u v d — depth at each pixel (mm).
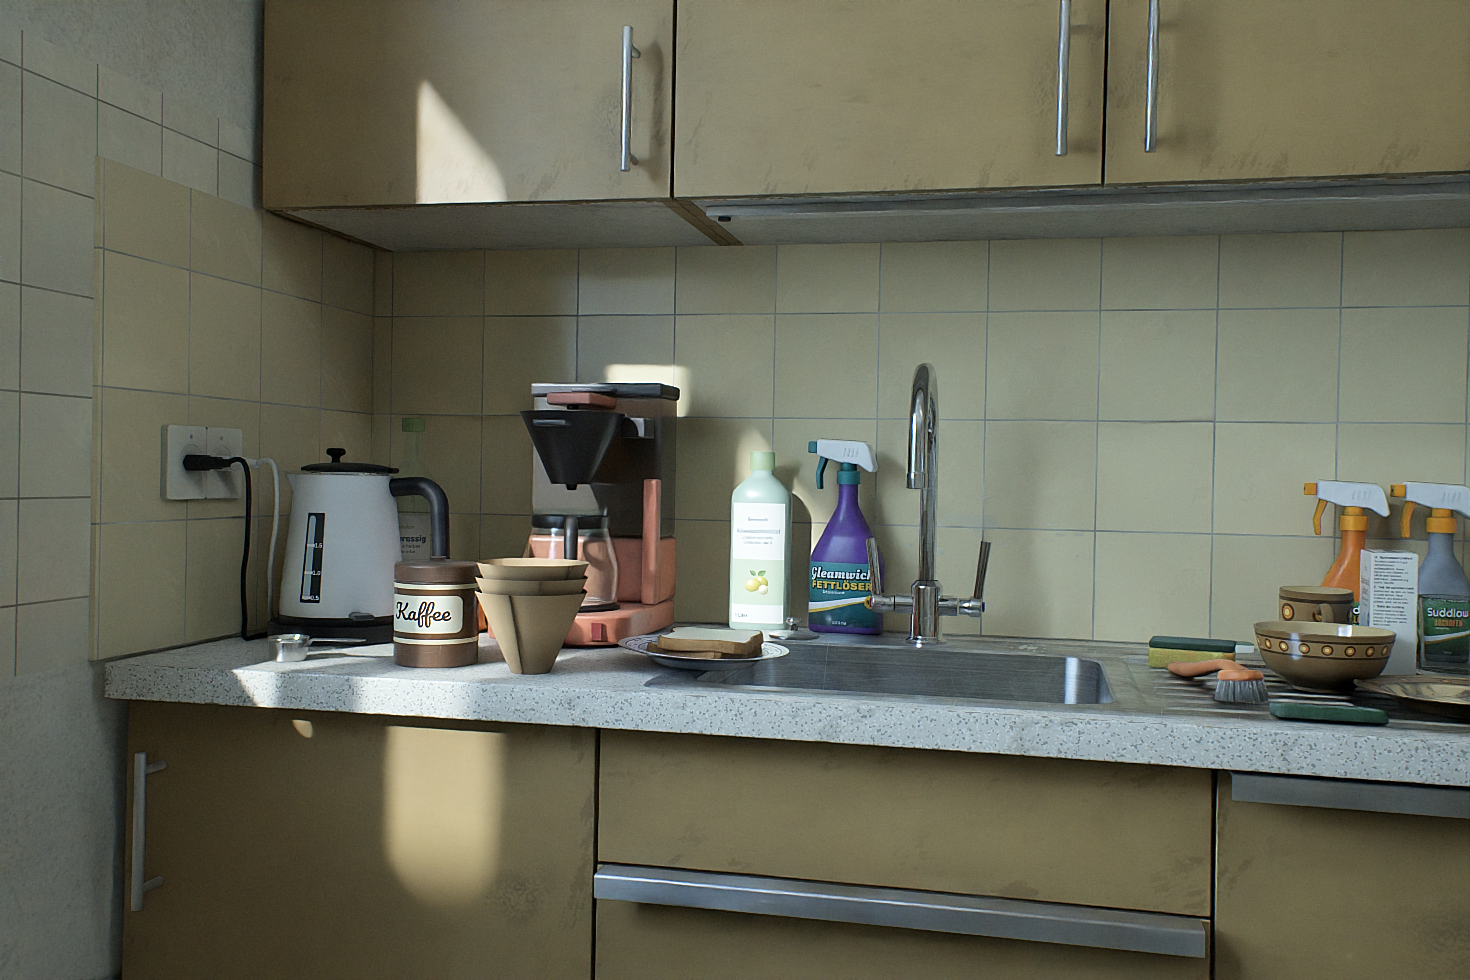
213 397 1650
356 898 1426
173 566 1581
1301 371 1750
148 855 1482
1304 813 1215
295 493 1666
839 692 1323
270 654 1481
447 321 2020
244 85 1716
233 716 1458
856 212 1601
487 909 1393
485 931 1393
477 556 2010
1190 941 1205
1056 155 1461
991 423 1839
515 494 1996
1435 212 1612
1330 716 1205
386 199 1681
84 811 1455
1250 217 1655
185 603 1605
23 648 1362
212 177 1653
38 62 1369
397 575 1465
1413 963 1195
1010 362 1833
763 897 1292
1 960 1347
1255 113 1451
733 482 1921
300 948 1441
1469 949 1186
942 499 1855
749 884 1307
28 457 1363
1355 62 1429
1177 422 1785
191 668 1427
